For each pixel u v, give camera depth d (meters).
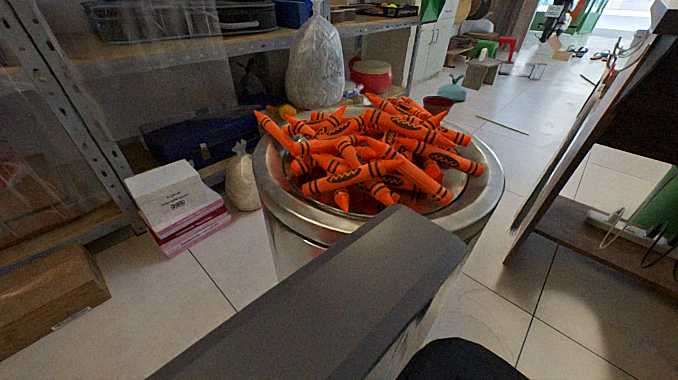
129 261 0.909
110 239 0.984
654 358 0.697
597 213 0.919
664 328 0.759
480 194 0.263
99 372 0.653
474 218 0.235
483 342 0.722
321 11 1.150
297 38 0.982
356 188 0.292
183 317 0.762
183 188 0.864
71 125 0.727
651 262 0.793
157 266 0.895
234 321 0.107
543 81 2.679
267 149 0.325
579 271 0.905
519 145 1.607
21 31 0.598
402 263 0.132
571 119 1.931
